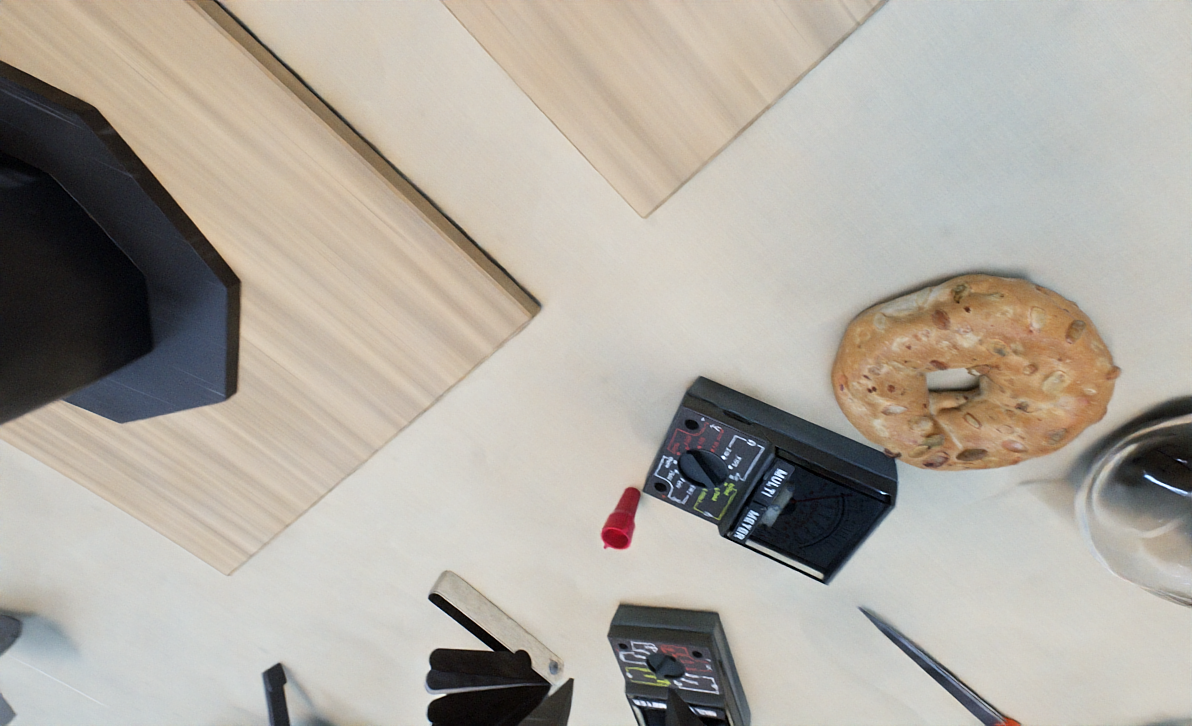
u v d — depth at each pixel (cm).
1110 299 26.1
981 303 25.1
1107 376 25.1
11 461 54.2
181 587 59.2
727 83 24.0
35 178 33.7
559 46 25.0
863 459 31.6
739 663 44.7
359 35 28.5
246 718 70.0
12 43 31.9
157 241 34.8
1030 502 31.8
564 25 24.6
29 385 33.9
